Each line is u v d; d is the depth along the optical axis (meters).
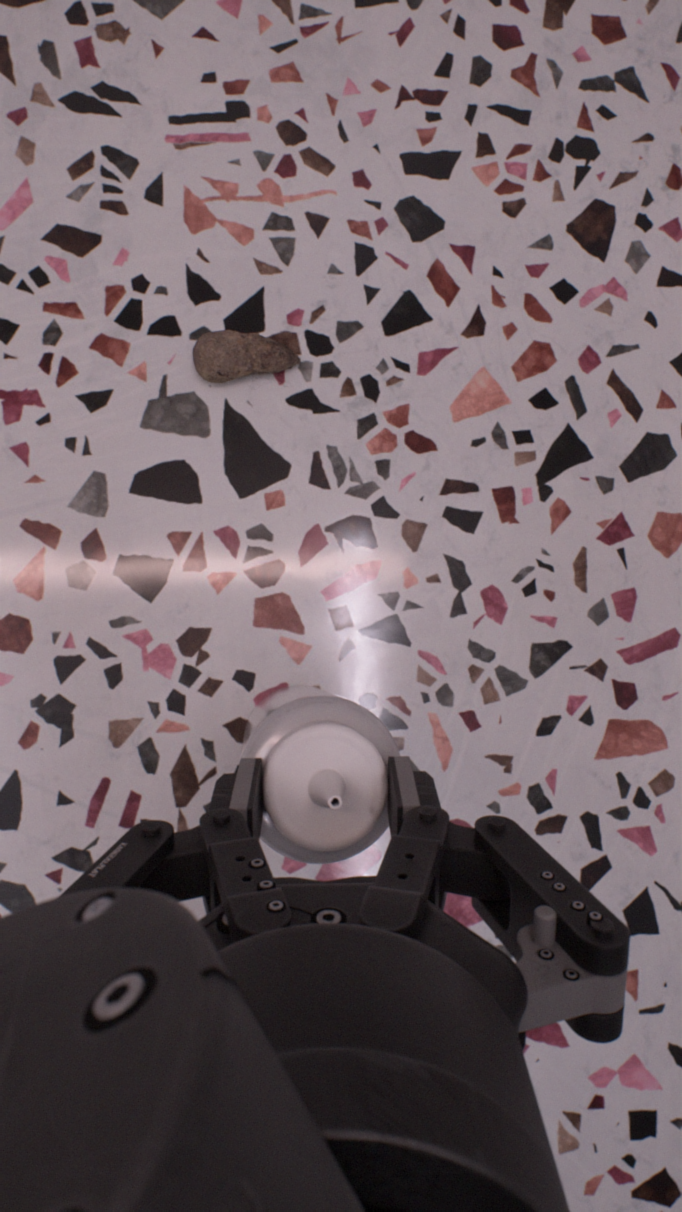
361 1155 0.109
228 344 0.435
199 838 0.236
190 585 0.447
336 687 0.451
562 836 0.459
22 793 0.429
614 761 0.466
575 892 0.203
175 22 0.471
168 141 0.465
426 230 0.478
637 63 0.501
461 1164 0.110
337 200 0.473
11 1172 0.054
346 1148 0.109
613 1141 0.449
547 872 0.210
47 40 0.462
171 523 0.448
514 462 0.473
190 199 0.464
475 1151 0.112
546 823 0.458
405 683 0.456
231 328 0.461
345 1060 0.120
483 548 0.467
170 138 0.465
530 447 0.475
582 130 0.494
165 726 0.439
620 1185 0.447
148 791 0.436
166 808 0.436
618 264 0.490
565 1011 0.185
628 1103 0.451
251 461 0.456
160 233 0.460
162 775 0.437
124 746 0.436
